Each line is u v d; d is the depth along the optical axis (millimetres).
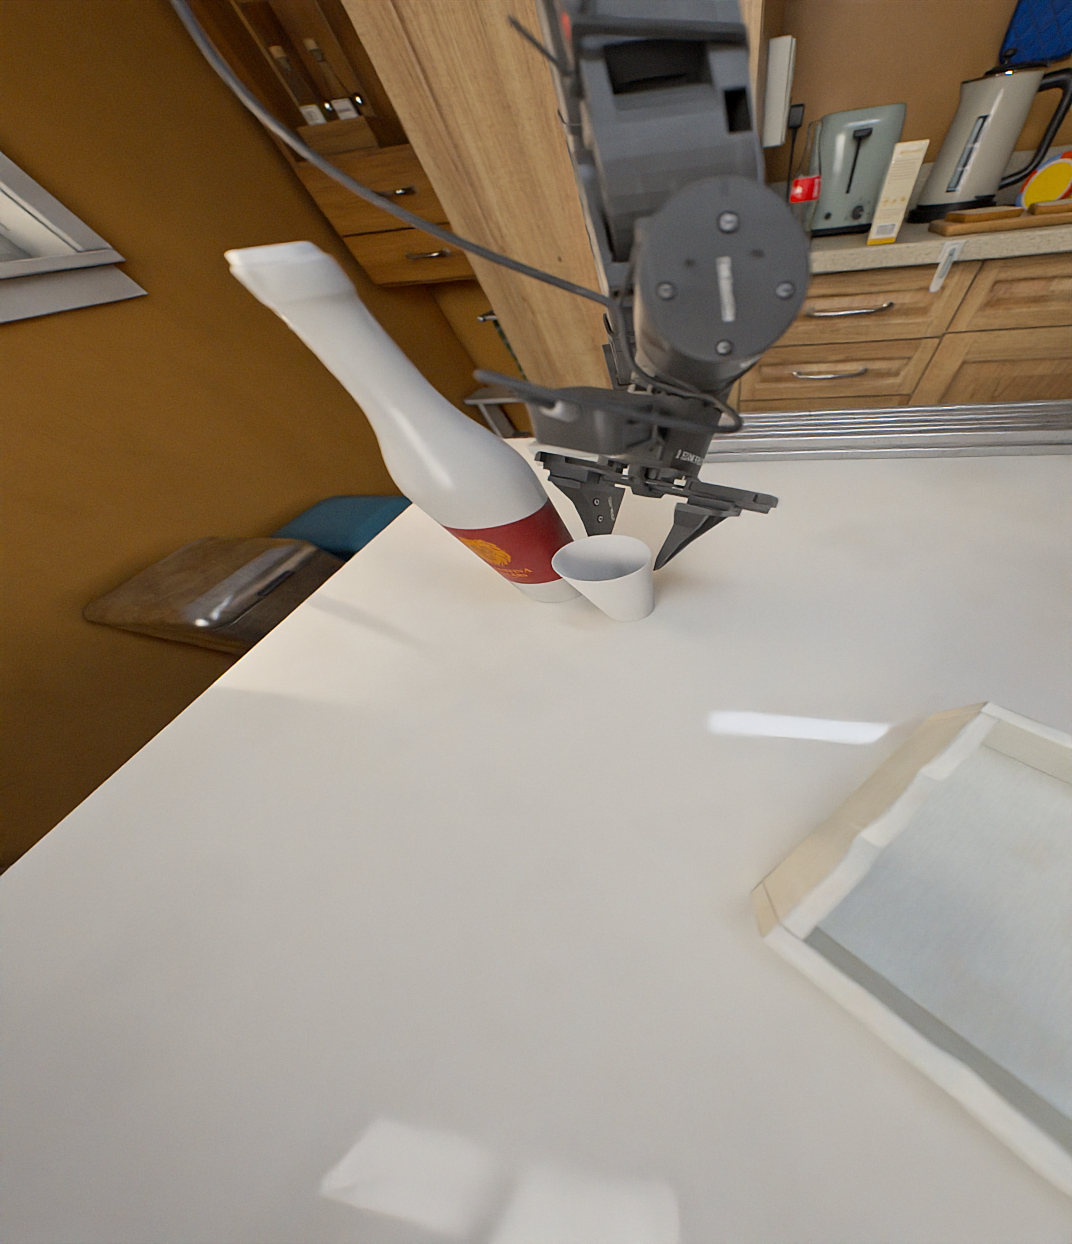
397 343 1182
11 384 596
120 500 715
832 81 797
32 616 646
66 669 687
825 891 158
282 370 919
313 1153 160
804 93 815
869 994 138
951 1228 136
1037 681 269
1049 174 719
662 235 124
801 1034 170
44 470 635
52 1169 163
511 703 295
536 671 313
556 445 173
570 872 218
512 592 379
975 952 176
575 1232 142
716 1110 158
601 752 263
